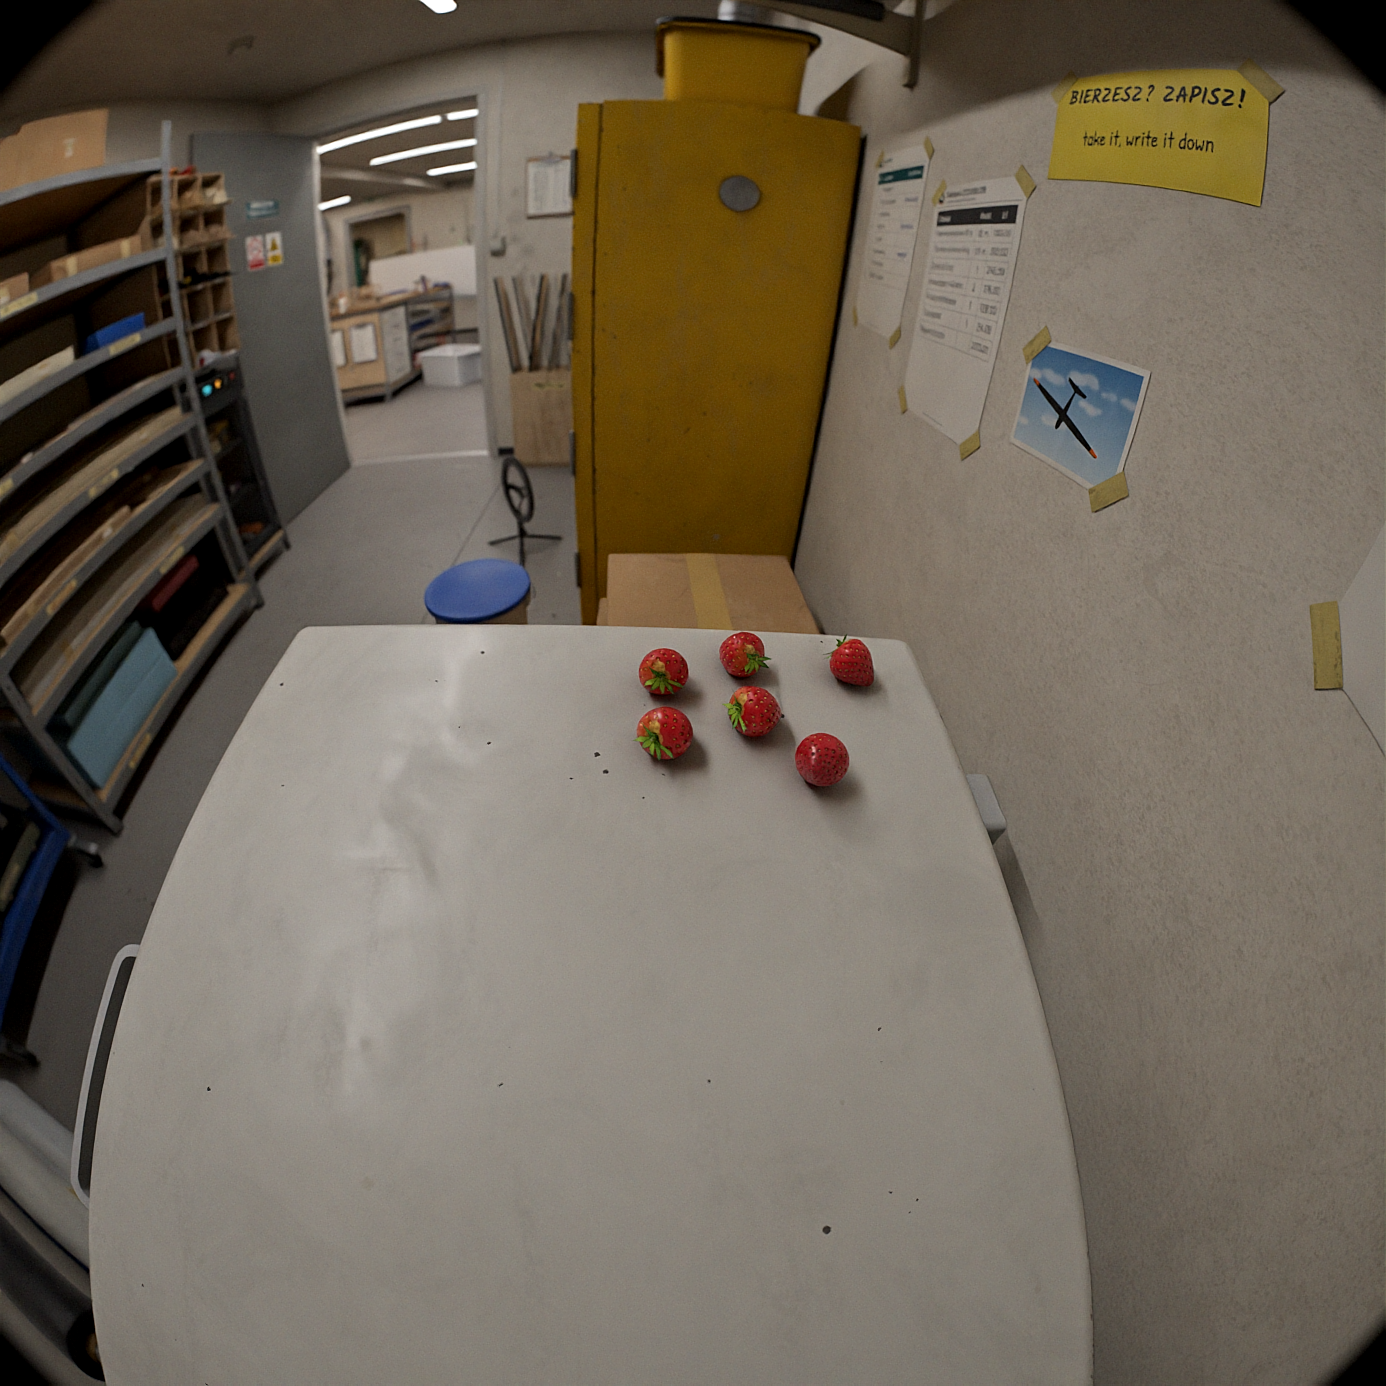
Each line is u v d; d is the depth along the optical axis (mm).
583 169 625
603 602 1184
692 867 314
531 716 385
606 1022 248
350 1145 184
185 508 1345
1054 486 364
